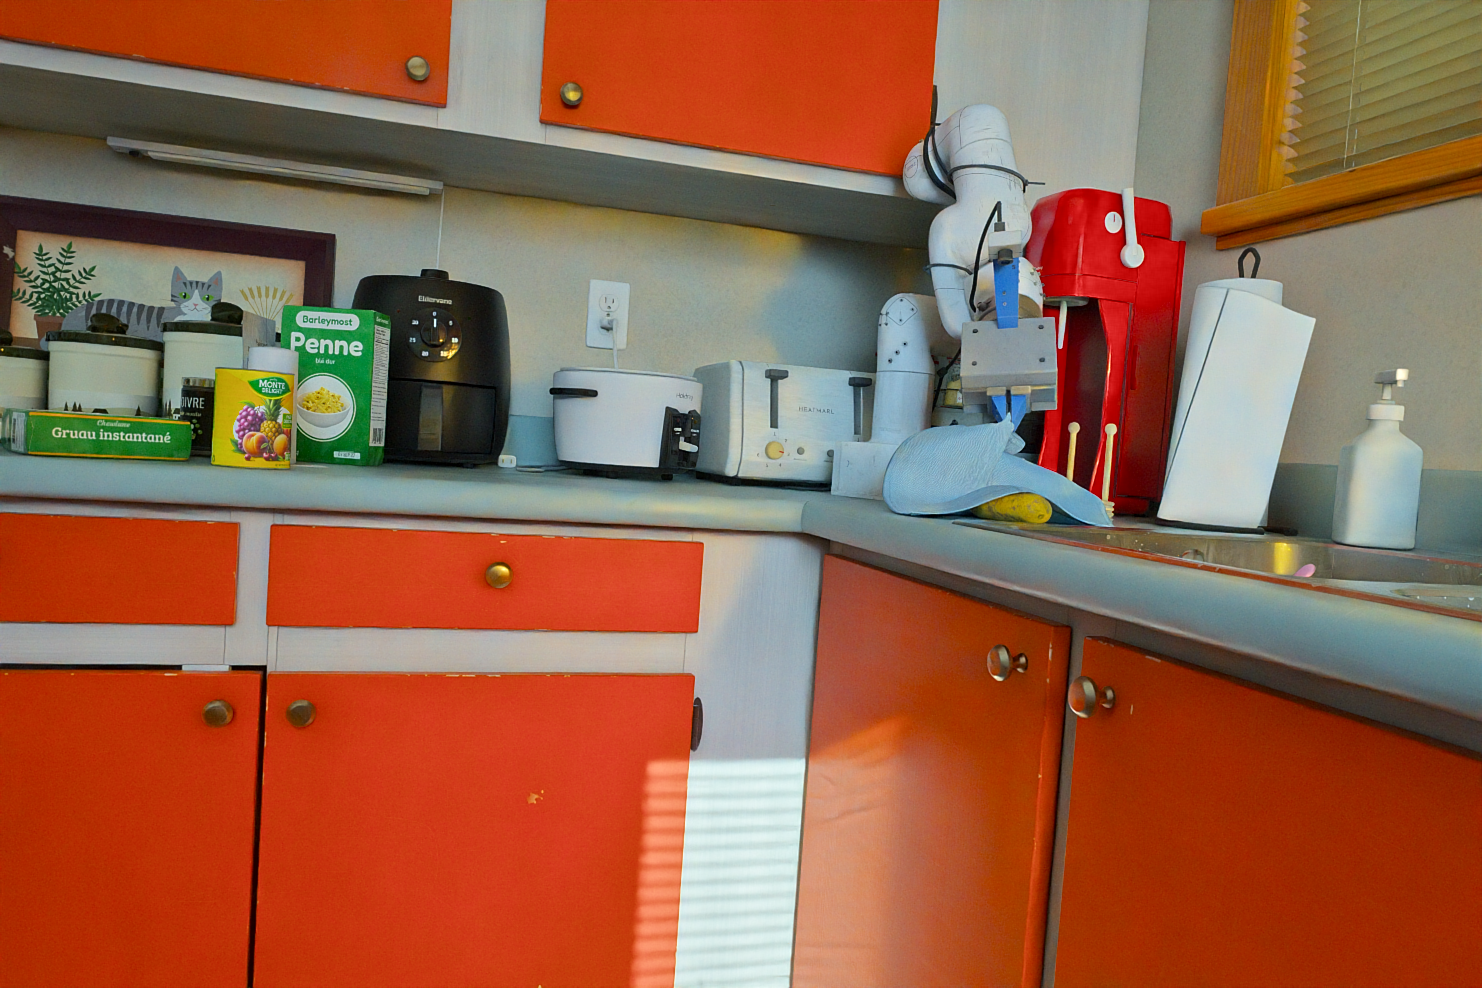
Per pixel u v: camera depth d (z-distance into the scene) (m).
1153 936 0.681
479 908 1.188
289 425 1.135
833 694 1.213
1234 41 1.419
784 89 1.445
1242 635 0.566
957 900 0.921
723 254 1.870
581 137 1.390
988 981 0.867
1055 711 0.812
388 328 1.388
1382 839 0.526
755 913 1.306
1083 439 1.503
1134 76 1.624
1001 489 1.076
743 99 1.430
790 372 1.589
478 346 1.497
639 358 1.839
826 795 1.217
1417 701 0.472
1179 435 1.232
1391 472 1.024
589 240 1.801
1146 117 1.617
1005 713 0.863
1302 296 1.311
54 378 1.418
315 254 1.656
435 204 1.725
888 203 1.636
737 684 1.279
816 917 1.227
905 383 1.441
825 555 1.258
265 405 1.104
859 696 1.143
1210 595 0.594
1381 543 1.028
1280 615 0.544
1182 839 0.661
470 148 1.486
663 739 1.237
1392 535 1.026
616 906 1.234
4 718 1.040
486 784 1.181
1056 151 1.594
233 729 1.101
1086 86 1.601
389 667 1.160
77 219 1.557
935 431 1.179
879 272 1.958
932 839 0.970
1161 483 1.472
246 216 1.646
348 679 1.131
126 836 1.079
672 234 1.841
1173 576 0.632
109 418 1.092
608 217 1.807
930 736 0.984
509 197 1.758
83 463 1.015
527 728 1.190
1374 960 0.527
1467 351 1.100
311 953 1.139
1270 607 0.552
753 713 1.287
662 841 1.245
